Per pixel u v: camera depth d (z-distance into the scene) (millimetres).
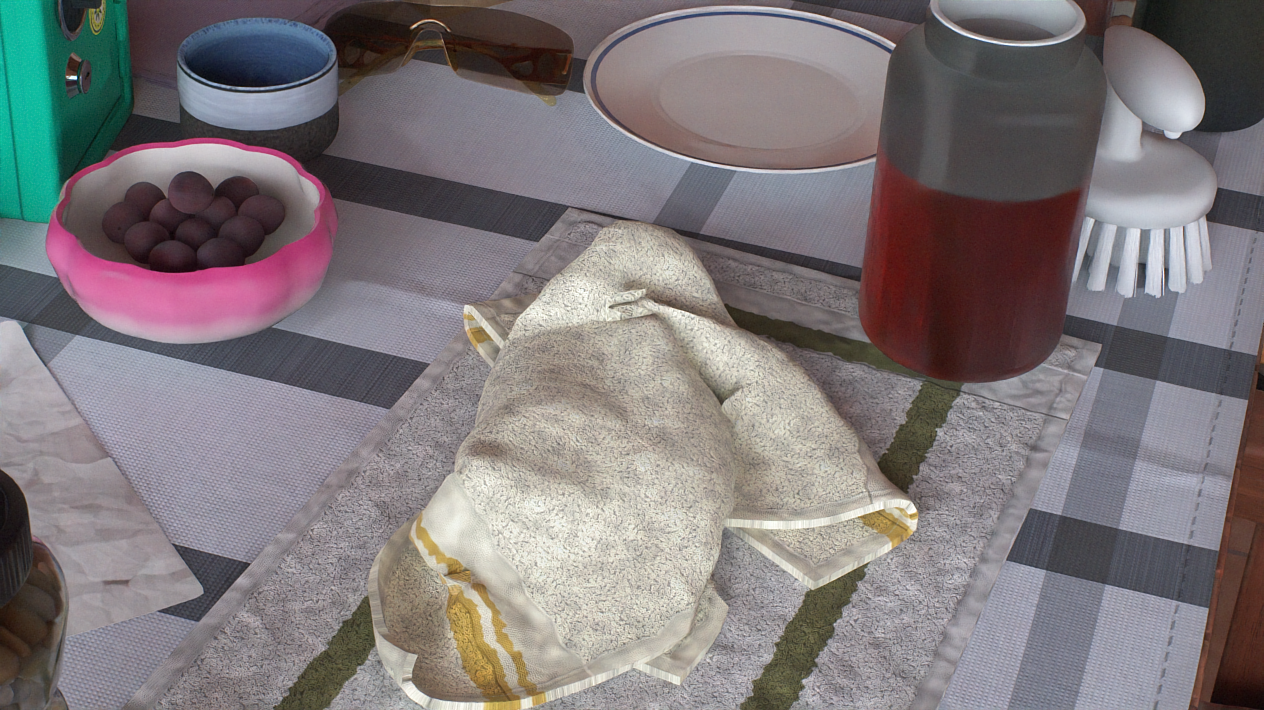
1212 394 1068
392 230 1152
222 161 1108
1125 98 1107
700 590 901
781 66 1309
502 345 1044
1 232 1132
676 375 979
